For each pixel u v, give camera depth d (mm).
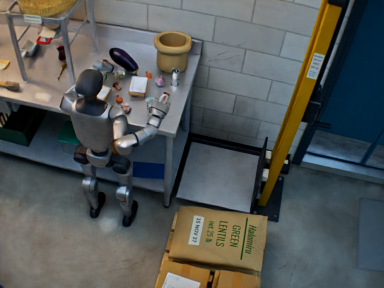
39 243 2733
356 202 3085
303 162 3278
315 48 1856
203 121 3119
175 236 2519
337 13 1677
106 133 2061
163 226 2889
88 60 2516
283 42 2403
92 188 2605
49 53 2541
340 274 2731
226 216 2528
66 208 2912
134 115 2283
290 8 2207
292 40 2376
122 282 2627
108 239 2800
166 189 2766
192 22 2440
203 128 3182
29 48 2551
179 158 2987
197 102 2975
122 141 1866
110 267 2682
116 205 2959
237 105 2909
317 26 1918
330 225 2960
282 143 2430
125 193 2575
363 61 2496
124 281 2632
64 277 2607
